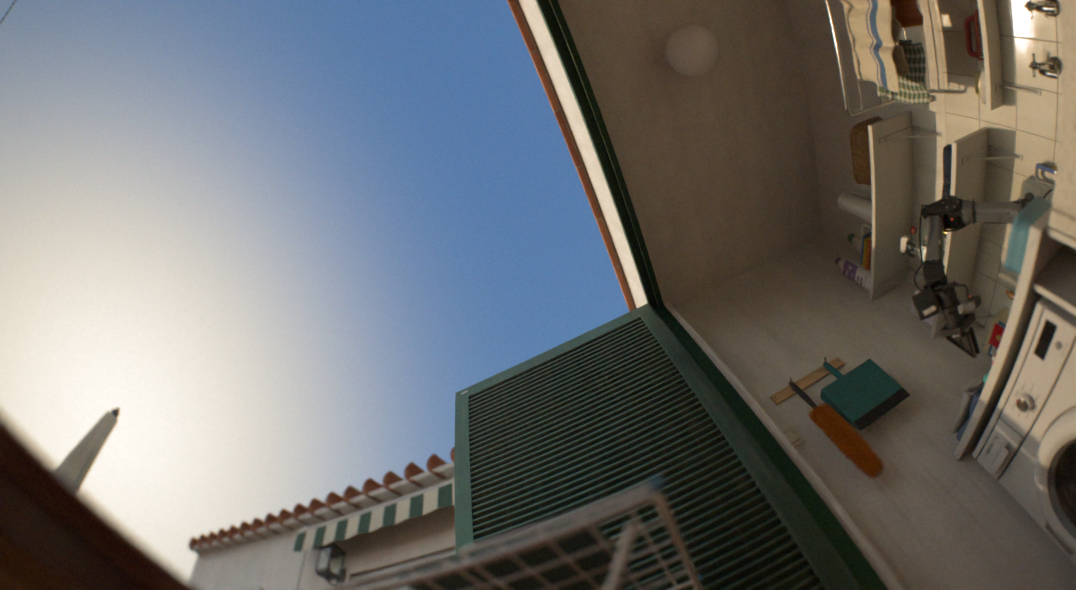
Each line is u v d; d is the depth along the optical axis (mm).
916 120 1145
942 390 1086
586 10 1362
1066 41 255
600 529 1046
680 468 1110
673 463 1132
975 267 1131
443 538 2496
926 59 957
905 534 820
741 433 1106
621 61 1487
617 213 1614
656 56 1499
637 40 1454
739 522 907
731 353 1688
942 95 972
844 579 667
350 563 2510
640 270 1736
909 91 902
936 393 1092
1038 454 541
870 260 1489
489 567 606
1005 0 543
